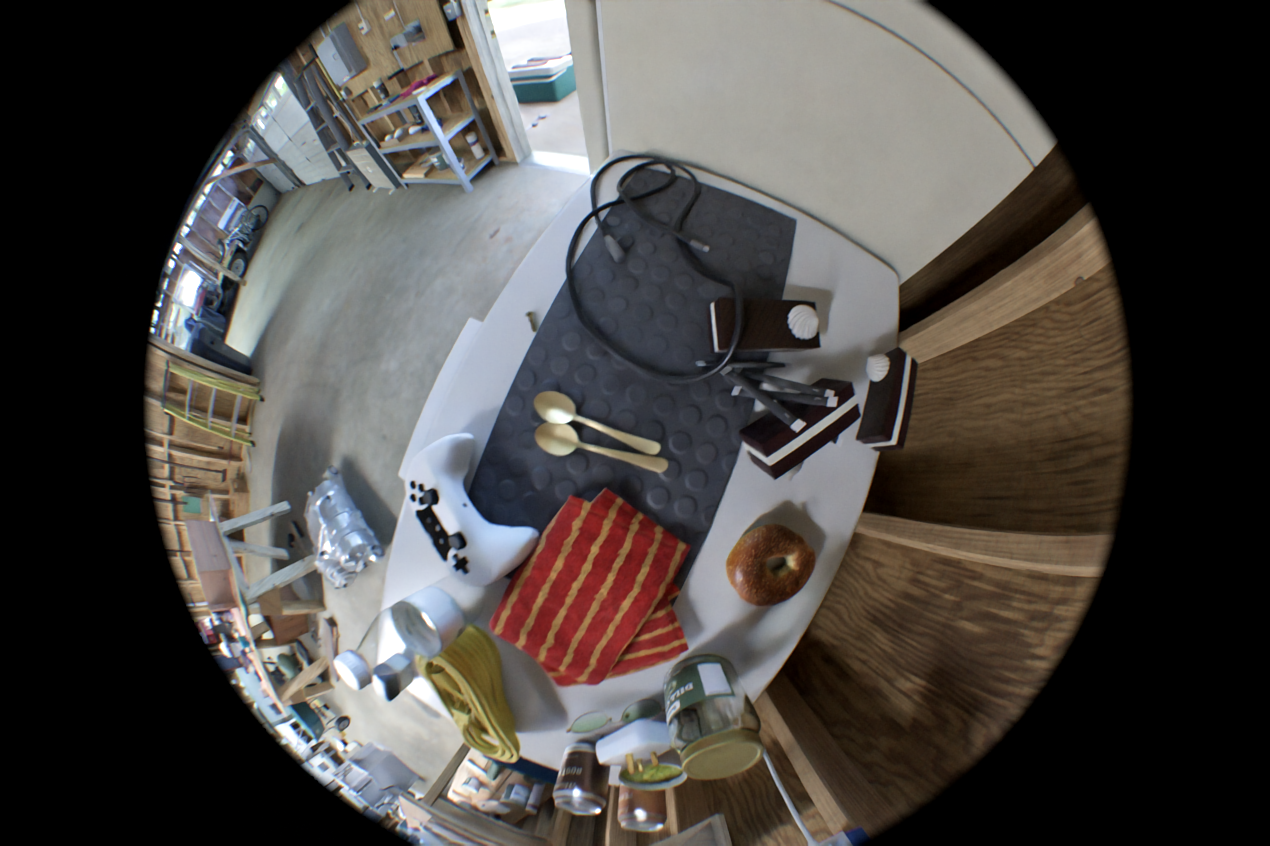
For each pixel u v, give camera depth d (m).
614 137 0.427
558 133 1.527
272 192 1.784
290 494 1.076
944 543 0.235
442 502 0.252
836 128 0.241
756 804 0.166
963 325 0.331
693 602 0.283
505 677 0.259
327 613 0.932
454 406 0.322
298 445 1.140
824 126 0.249
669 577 0.264
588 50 0.241
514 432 0.312
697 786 0.305
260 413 1.177
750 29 0.147
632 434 0.312
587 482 0.303
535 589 0.252
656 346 0.329
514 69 1.290
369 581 1.015
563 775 0.163
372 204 1.489
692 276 0.345
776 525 0.281
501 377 0.328
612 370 0.324
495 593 0.283
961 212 0.207
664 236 0.356
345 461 1.132
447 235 1.363
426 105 0.727
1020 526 0.143
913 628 0.249
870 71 0.122
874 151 0.236
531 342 0.330
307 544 1.021
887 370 0.287
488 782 0.554
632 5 0.146
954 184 0.180
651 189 0.374
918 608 0.265
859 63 0.121
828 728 0.239
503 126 1.158
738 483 0.307
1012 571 0.124
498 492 0.301
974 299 0.278
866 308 0.346
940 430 0.391
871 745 0.136
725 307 0.278
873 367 0.298
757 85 0.236
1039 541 0.080
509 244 1.332
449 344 1.237
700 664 0.245
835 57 0.133
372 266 1.351
